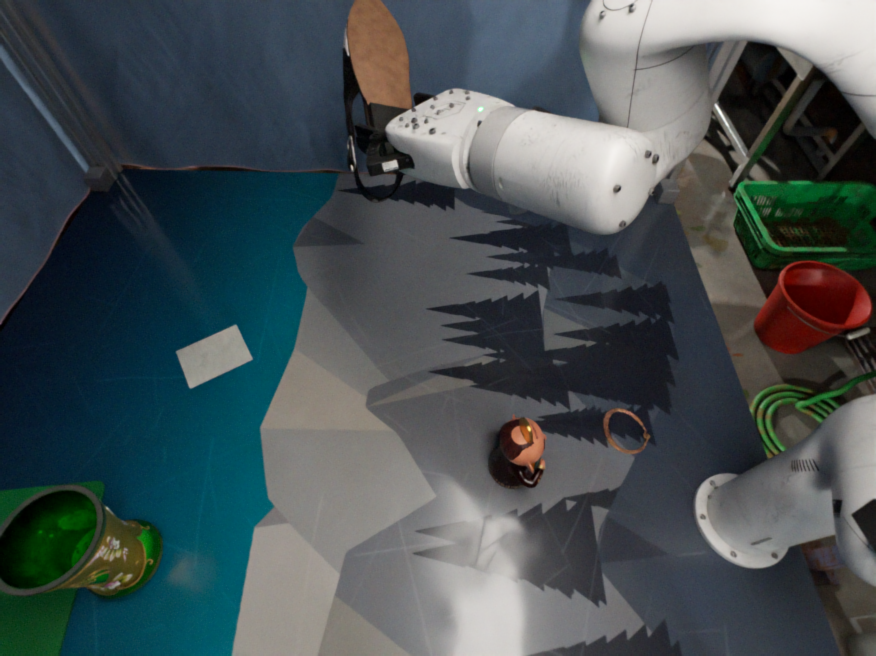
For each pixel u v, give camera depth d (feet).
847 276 5.451
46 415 2.414
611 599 1.983
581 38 1.012
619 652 1.881
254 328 2.722
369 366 2.591
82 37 2.750
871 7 0.760
